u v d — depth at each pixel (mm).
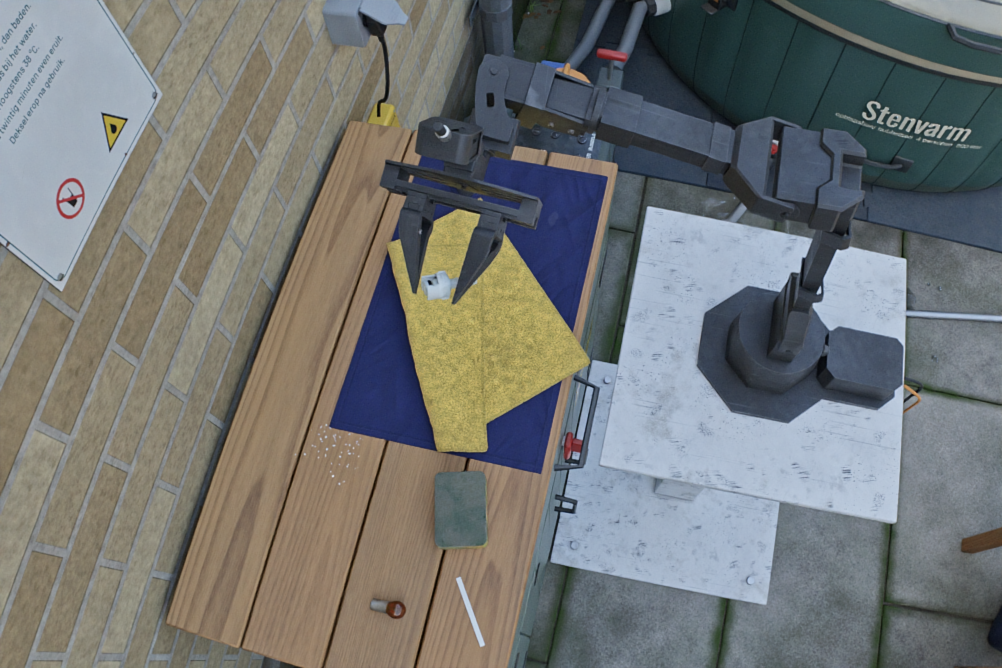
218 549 942
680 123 691
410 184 681
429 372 1008
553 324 1048
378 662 890
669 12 2098
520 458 983
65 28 572
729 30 1913
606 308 2055
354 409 1009
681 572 1781
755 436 1041
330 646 899
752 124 698
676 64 2227
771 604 1761
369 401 1014
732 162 683
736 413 1054
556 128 725
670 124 689
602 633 1744
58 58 574
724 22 1906
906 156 1953
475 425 991
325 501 965
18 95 541
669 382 1072
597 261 1098
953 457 1885
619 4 2469
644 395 1065
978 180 2029
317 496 967
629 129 675
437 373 1009
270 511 960
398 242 1079
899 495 1851
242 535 949
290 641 899
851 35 1674
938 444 1899
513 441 991
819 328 1011
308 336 1052
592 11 2457
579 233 1106
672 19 2107
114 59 643
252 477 977
